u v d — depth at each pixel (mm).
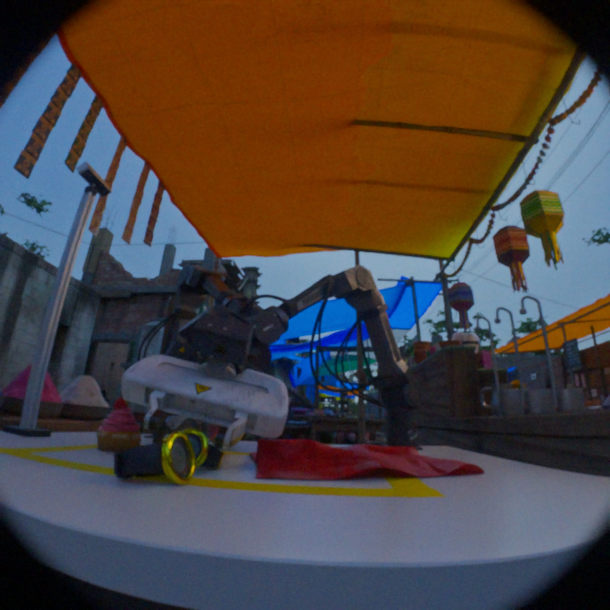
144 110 1509
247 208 2335
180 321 820
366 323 752
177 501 225
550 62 1148
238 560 139
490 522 185
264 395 405
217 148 1765
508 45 1134
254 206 2289
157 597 135
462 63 1254
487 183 1907
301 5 1104
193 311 851
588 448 392
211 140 1718
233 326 398
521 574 126
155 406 343
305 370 8926
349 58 1290
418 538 166
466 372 1000
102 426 454
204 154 1808
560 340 6284
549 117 1318
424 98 1445
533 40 1073
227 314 443
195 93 1460
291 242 2917
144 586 137
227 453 535
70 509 175
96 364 9120
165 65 1306
